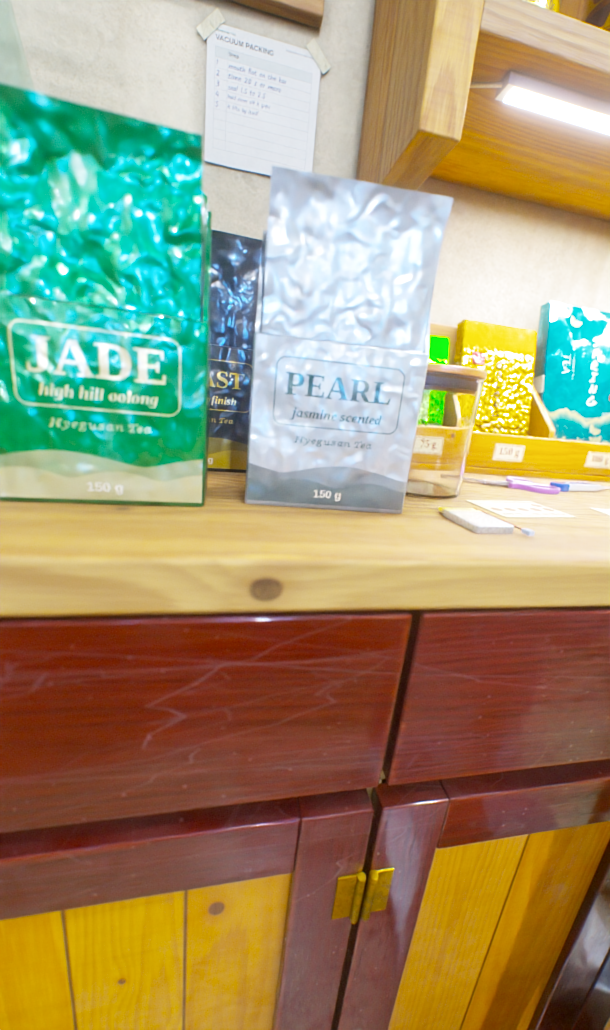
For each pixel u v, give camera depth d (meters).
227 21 0.478
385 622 0.228
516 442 0.558
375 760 0.259
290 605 0.210
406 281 0.259
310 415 0.274
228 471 0.396
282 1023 0.328
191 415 0.250
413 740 0.260
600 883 0.365
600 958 0.408
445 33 0.335
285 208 0.239
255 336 0.258
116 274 0.221
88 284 0.219
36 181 0.202
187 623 0.203
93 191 0.207
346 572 0.210
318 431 0.277
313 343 0.262
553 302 0.606
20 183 0.201
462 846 0.318
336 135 0.534
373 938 0.318
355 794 0.283
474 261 0.618
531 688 0.268
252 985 0.318
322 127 0.528
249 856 0.263
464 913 0.348
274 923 0.300
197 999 0.309
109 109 0.481
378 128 0.463
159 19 0.466
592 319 0.621
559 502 0.417
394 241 0.251
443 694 0.253
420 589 0.223
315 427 0.276
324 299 0.257
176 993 0.302
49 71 0.461
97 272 0.219
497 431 0.597
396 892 0.306
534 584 0.239
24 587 0.179
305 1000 0.325
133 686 0.208
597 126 0.422
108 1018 0.295
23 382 0.224
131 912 0.267
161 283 0.227
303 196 0.236
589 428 0.632
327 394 0.271
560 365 0.613
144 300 0.227
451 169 0.543
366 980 0.334
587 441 0.633
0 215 0.202
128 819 0.252
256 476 0.284
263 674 0.222
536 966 0.403
